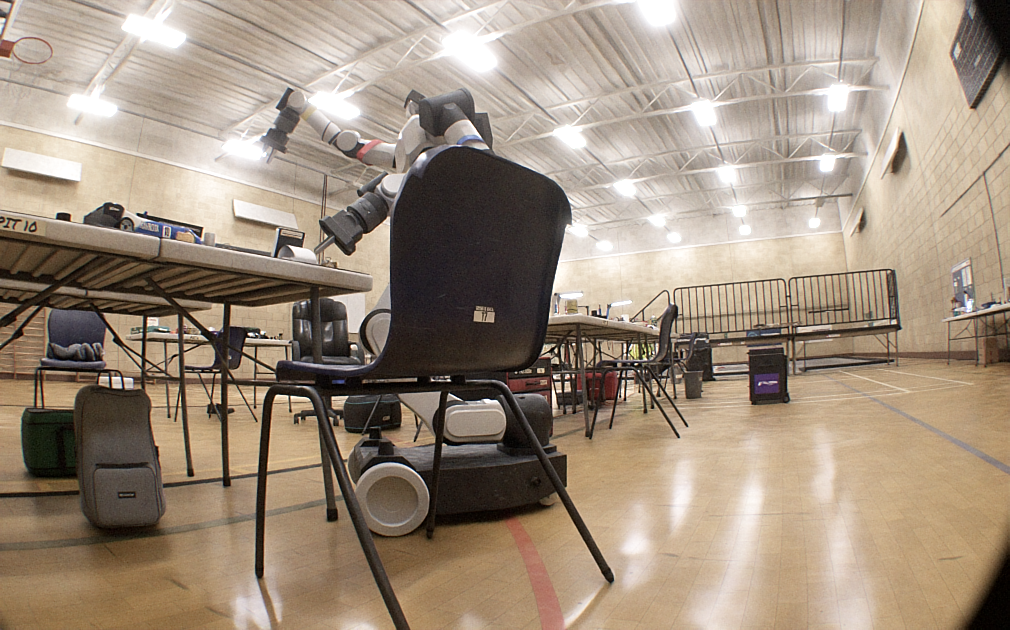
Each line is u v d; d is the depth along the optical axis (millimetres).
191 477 1862
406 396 1608
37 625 489
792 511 1216
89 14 7249
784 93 10323
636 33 10281
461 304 867
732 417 3557
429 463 1536
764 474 1707
